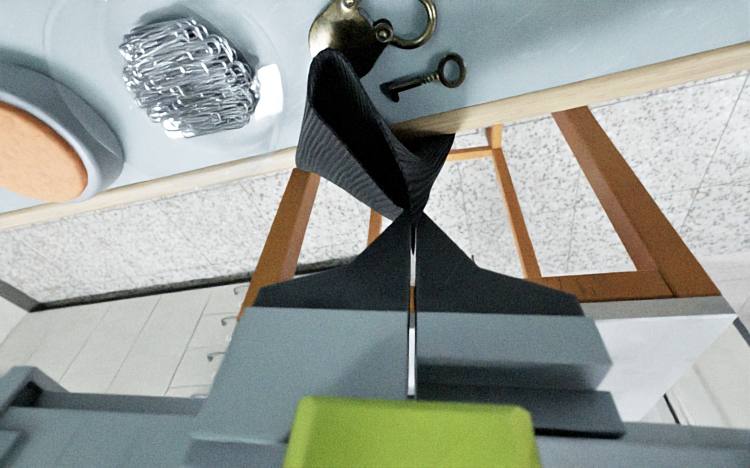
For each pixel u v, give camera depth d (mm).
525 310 82
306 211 398
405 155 137
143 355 1552
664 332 242
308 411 54
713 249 1487
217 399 67
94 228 1599
